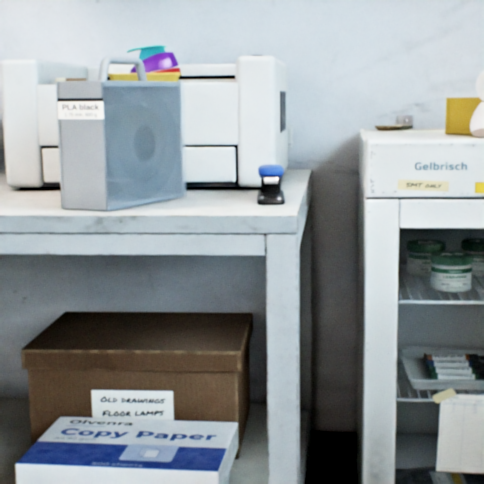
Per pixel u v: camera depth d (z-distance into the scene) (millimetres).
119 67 1786
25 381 2069
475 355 1774
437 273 1616
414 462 1789
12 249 1228
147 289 2006
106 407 1660
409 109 1889
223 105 1469
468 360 1771
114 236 1212
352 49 1878
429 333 1906
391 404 1505
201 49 1904
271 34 1886
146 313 1908
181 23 1899
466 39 1854
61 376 1656
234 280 1985
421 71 1873
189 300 2002
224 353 1620
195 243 1204
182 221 1200
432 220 1446
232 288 1989
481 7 1841
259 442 1741
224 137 1478
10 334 2052
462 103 1577
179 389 1644
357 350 1933
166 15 1898
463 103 1576
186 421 1588
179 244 1207
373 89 1888
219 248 1203
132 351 1631
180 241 1206
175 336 1723
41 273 2021
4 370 2069
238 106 1467
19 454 1694
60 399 1664
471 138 1452
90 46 1923
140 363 1634
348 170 1922
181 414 1652
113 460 1420
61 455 1442
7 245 1227
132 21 1907
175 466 1395
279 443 1242
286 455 1244
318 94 1900
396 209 1448
